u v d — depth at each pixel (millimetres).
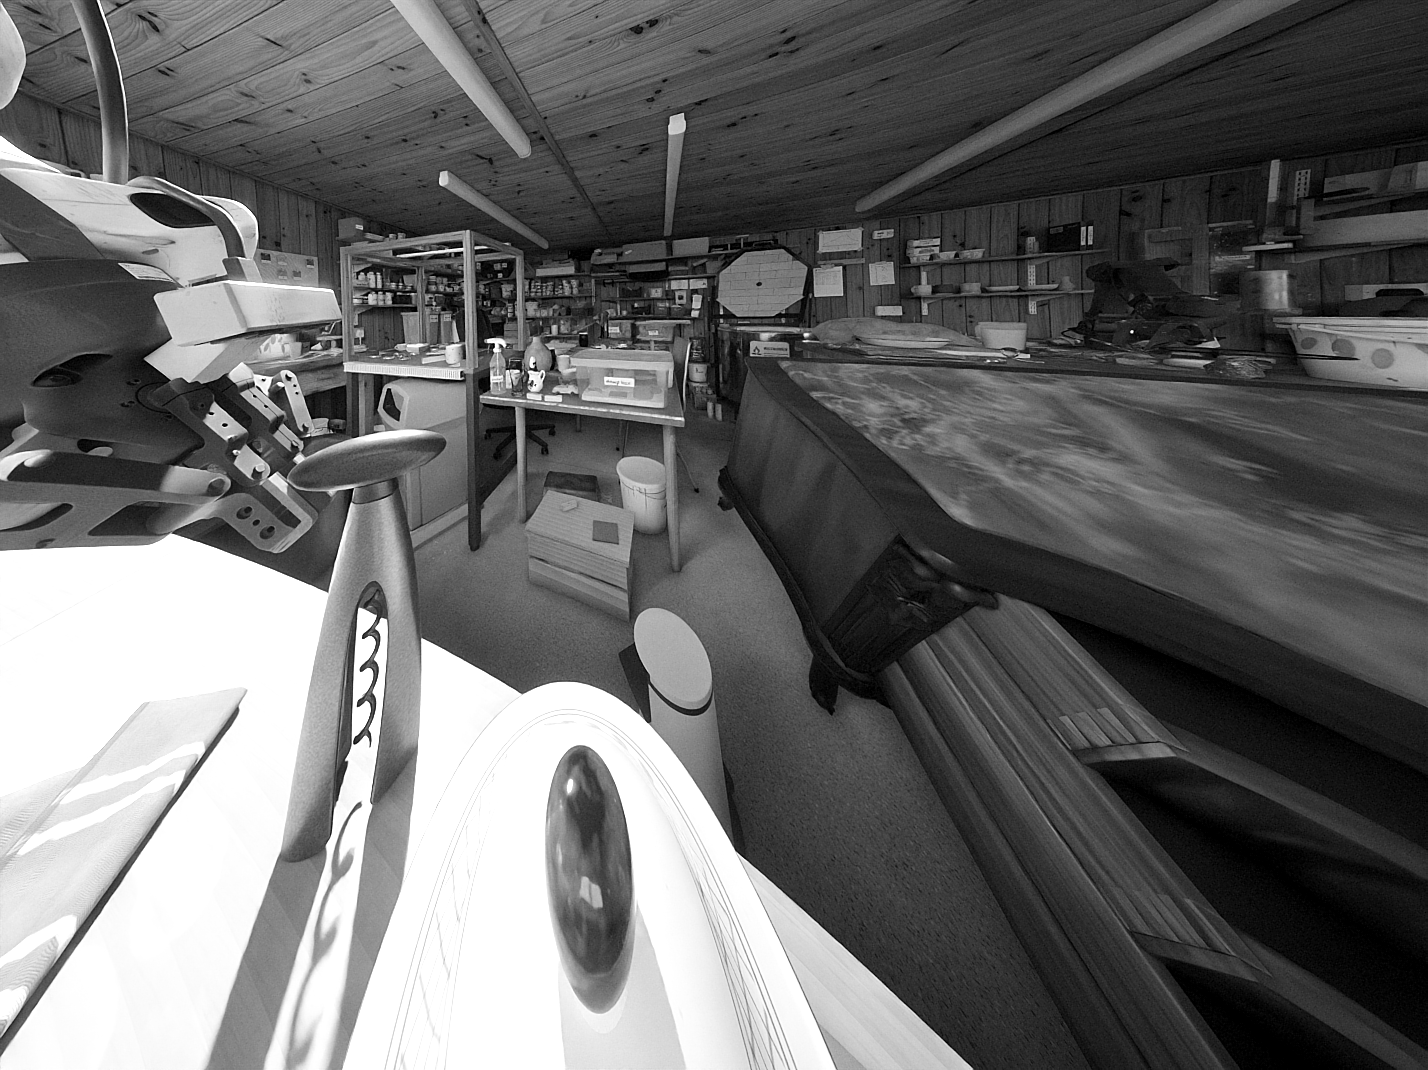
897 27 1090
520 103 1320
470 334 1370
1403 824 479
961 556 514
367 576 190
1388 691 447
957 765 653
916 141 1751
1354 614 478
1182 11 1227
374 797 192
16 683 286
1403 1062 421
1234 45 1413
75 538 131
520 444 1535
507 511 1629
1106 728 463
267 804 200
